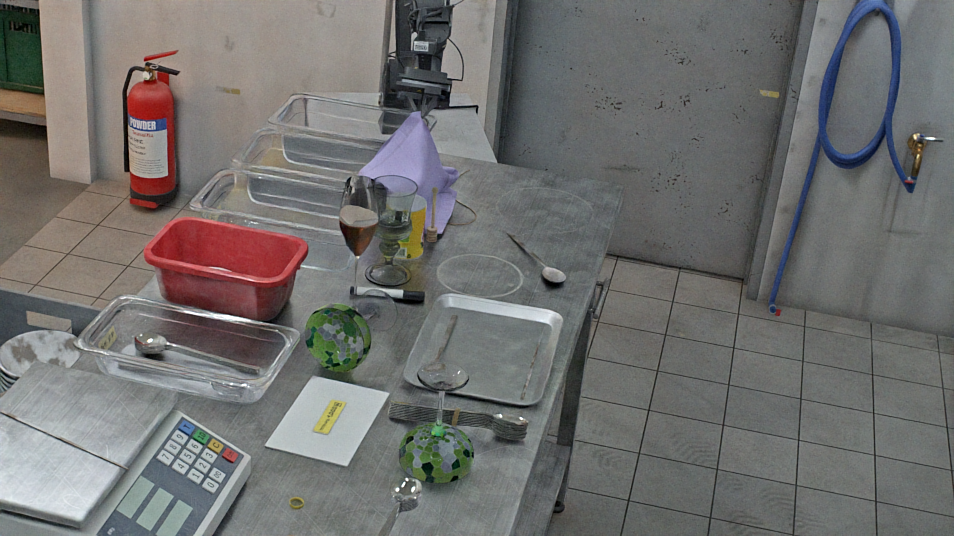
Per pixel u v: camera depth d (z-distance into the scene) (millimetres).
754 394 3821
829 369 3960
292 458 2043
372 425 2130
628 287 4285
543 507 3014
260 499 1956
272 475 2005
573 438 3206
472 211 2778
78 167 4597
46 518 1721
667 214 4331
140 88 4297
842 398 3835
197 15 4286
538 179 2929
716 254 4353
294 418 2123
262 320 2354
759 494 3433
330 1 4157
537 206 2819
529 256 2634
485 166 2965
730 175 4220
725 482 3466
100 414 1899
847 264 4140
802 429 3691
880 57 3830
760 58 4029
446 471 2010
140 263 4189
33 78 4856
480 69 4141
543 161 4351
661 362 3928
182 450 1914
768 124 4115
